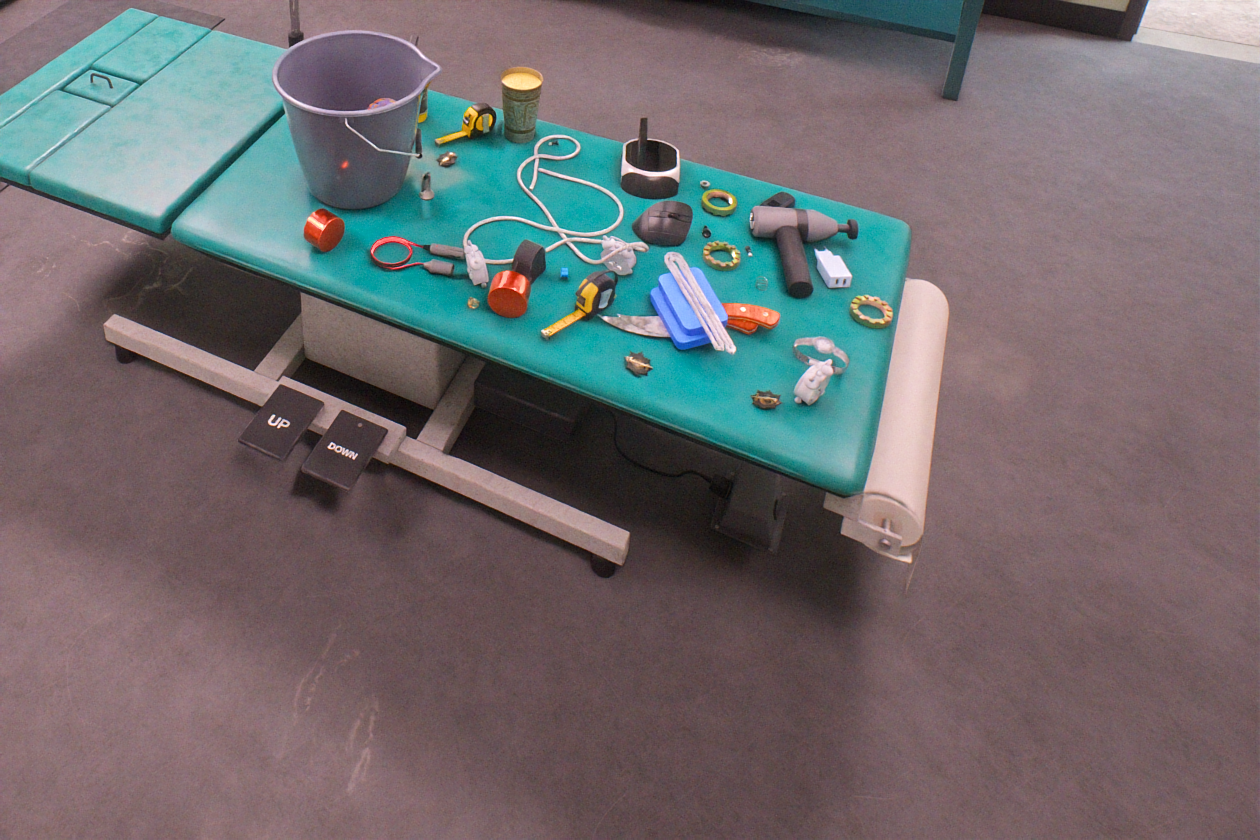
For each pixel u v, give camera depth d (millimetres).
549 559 2225
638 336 1970
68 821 1876
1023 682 2053
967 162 3288
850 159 3307
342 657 2069
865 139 3391
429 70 2243
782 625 2113
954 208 3113
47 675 2061
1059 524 2301
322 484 2379
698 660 2059
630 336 1970
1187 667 2105
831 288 2067
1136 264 2926
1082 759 1972
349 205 2255
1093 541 2276
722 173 2363
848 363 1879
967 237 3012
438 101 2612
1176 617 2171
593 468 2402
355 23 4049
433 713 1986
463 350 2015
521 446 2452
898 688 2030
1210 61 3737
